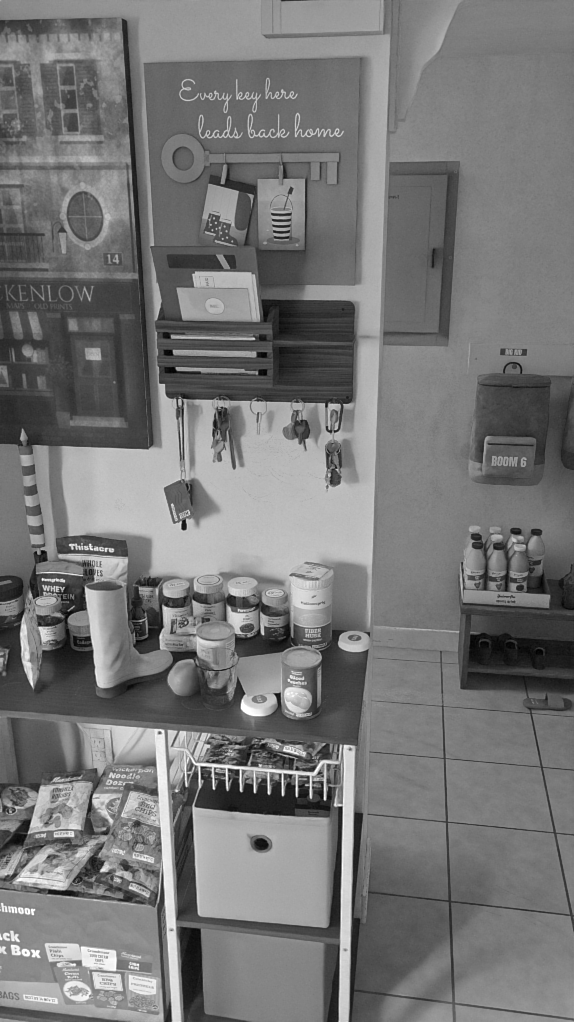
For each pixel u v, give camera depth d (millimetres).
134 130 1701
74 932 1893
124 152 1683
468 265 3046
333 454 1811
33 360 1855
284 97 1627
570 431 3047
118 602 1674
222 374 1778
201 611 1925
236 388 1833
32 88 1668
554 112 2849
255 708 1664
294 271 1732
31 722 2225
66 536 2028
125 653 1723
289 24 1550
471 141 2913
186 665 1705
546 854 2503
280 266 1733
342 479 1882
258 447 1885
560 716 3129
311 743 1738
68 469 1968
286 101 1629
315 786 1693
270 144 1658
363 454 1856
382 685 3321
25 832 2045
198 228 1731
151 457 1929
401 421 3269
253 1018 1950
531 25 2247
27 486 1902
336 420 1798
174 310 1714
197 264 1630
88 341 1822
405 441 3293
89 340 1821
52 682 1782
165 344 1740
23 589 2094
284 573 1978
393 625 3563
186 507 1889
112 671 1712
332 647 1905
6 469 1991
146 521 1984
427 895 2363
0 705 1707
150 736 2186
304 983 1886
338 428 1807
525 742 2988
